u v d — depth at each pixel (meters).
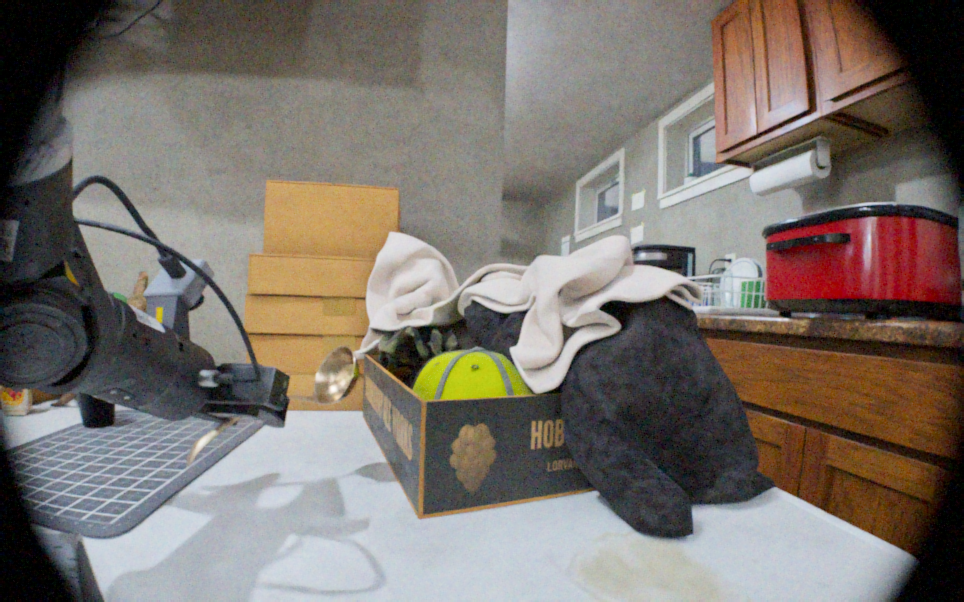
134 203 0.867
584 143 3.058
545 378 0.403
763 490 0.376
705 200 2.125
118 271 0.866
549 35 1.817
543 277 0.410
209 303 0.903
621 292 0.370
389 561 0.274
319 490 0.377
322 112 0.929
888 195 1.185
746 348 1.032
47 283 0.167
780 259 0.882
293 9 0.907
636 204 2.820
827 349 0.823
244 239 0.911
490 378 0.415
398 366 0.592
